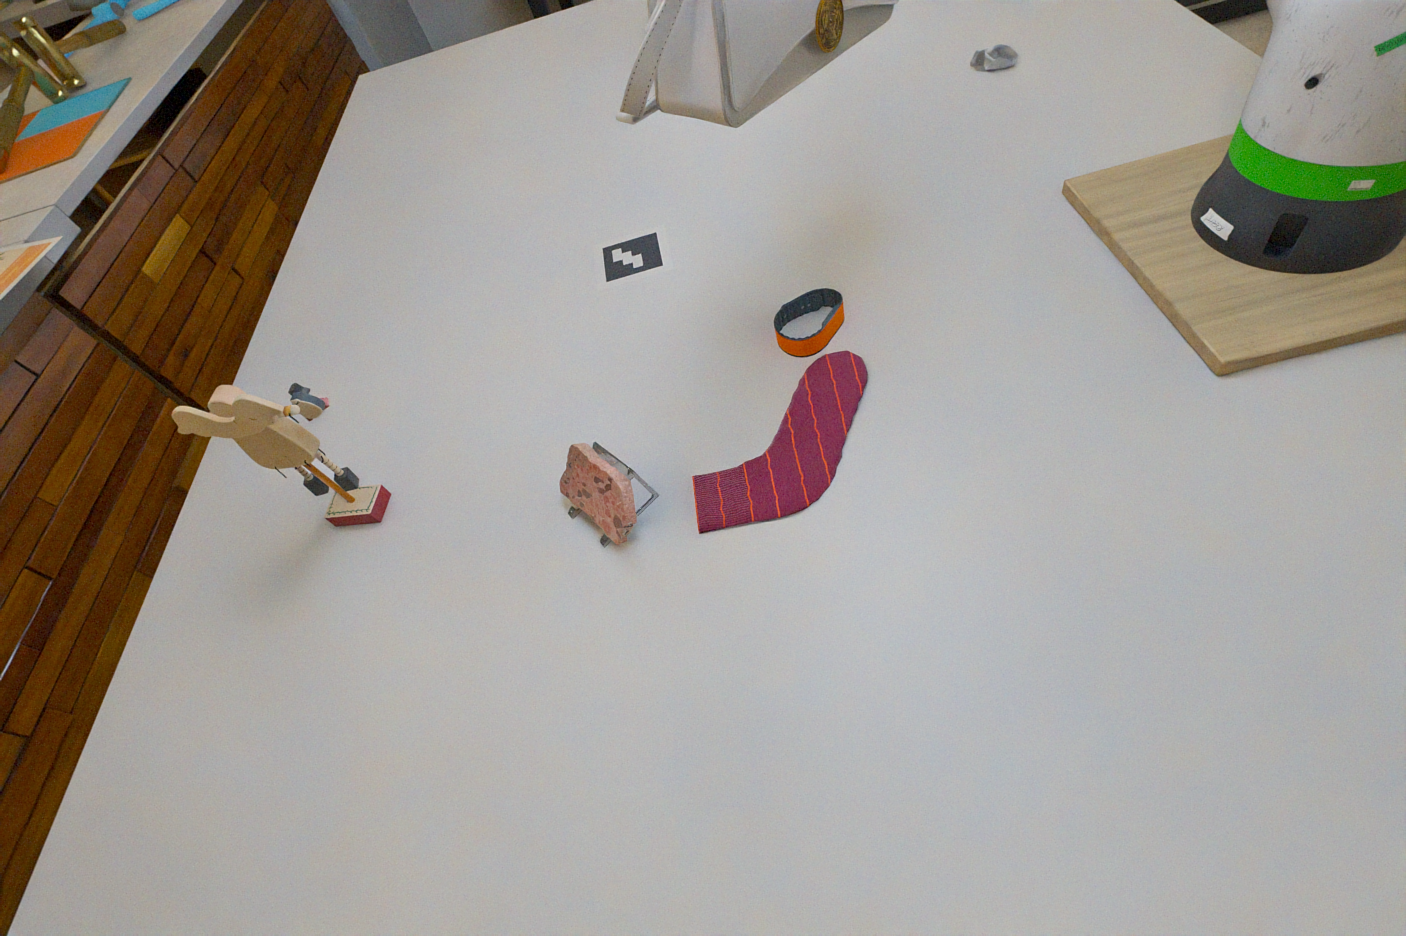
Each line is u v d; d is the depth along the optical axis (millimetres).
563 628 567
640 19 1286
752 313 740
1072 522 522
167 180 1084
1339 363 550
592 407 711
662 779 479
